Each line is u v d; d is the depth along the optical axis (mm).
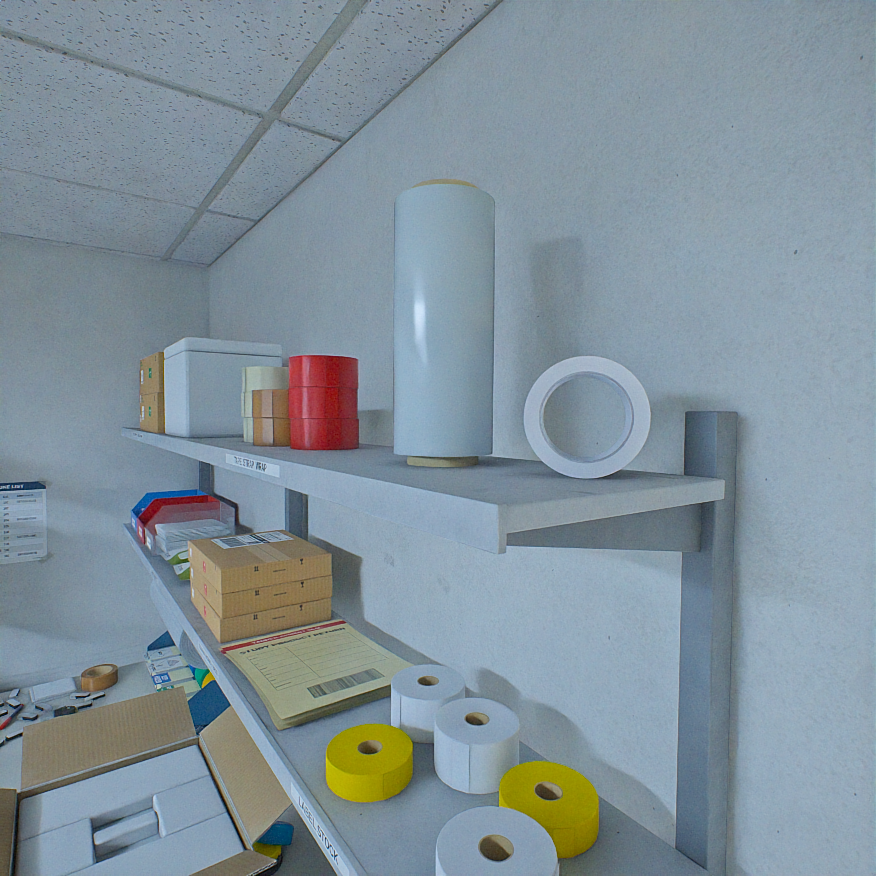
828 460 469
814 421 477
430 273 562
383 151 1075
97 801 944
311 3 789
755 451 518
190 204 1549
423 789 612
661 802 604
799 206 484
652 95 599
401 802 591
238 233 1795
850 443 456
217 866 781
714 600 500
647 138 605
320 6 794
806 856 488
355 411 878
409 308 574
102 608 2071
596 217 662
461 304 564
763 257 509
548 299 728
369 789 590
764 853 517
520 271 770
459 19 819
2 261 1868
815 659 480
